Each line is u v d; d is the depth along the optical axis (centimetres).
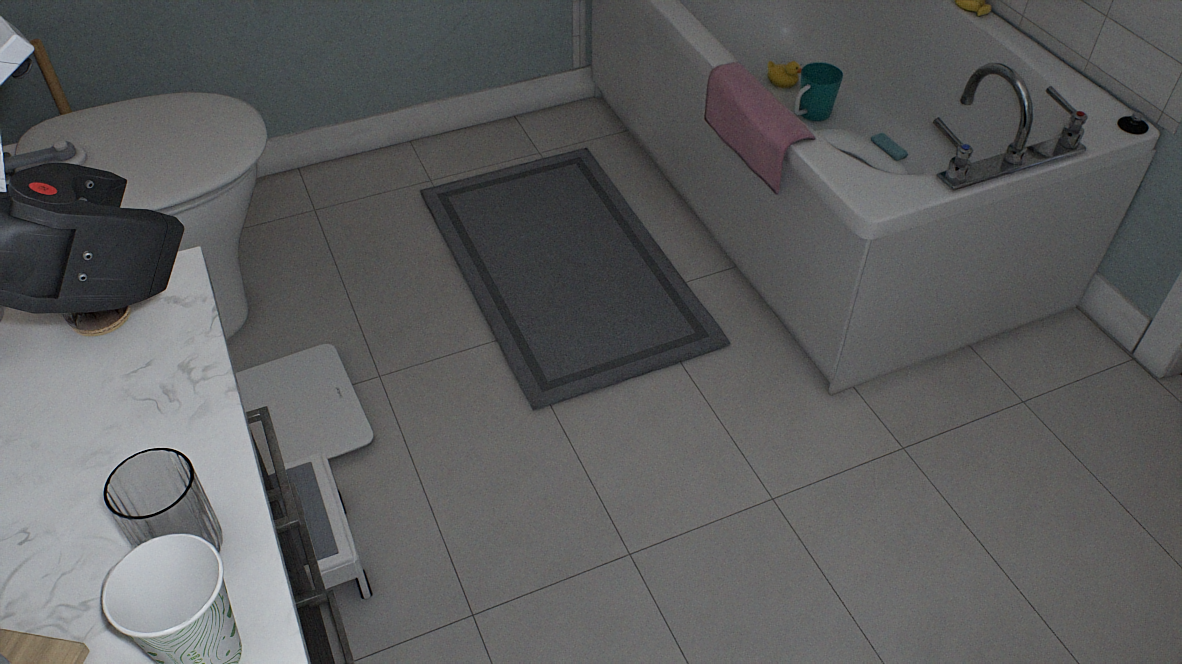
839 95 263.3
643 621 173.0
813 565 180.8
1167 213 200.0
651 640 170.6
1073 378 212.4
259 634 78.5
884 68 253.6
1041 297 217.6
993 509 189.4
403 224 245.8
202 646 70.8
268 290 229.4
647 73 244.0
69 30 216.6
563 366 212.3
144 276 76.9
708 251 239.7
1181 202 196.3
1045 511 189.2
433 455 197.3
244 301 219.7
